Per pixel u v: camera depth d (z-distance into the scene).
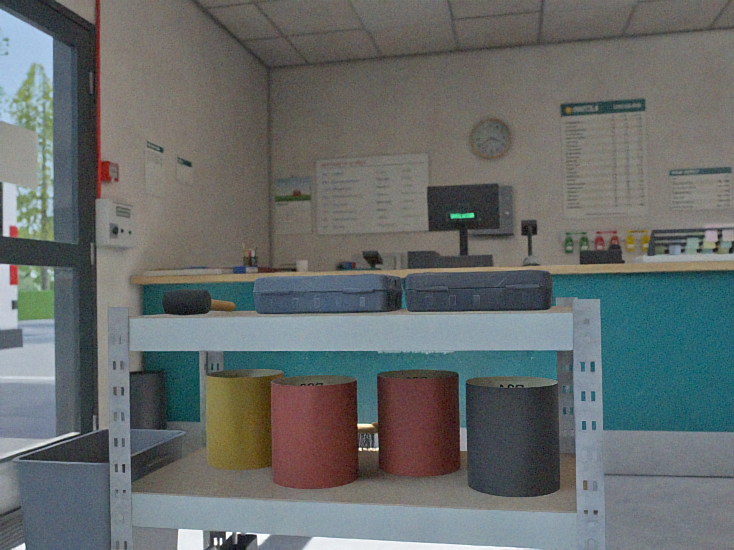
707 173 4.925
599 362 1.158
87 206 3.178
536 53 5.191
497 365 3.222
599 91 5.092
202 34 4.430
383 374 1.553
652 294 3.086
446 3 4.394
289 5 4.415
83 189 3.151
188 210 4.186
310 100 5.552
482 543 1.196
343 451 1.363
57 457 1.590
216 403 1.515
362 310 1.345
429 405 1.419
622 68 5.061
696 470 3.033
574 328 1.167
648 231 4.991
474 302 1.295
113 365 1.345
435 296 1.313
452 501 1.240
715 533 2.325
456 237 5.292
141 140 3.663
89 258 3.185
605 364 3.123
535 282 1.275
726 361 3.018
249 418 1.502
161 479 1.427
